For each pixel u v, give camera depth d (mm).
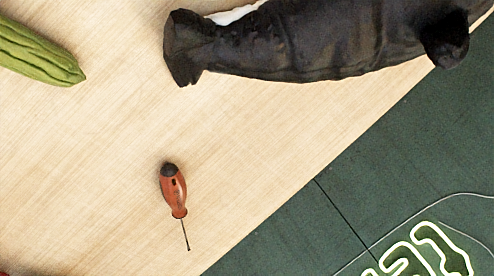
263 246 1508
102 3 436
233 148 608
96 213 579
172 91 524
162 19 471
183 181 576
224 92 553
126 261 650
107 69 478
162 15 468
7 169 494
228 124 582
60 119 488
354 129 679
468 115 1337
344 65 480
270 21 464
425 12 470
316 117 635
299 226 1475
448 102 1386
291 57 474
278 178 673
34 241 565
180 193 577
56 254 592
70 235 583
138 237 632
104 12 442
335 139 675
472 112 1334
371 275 1298
